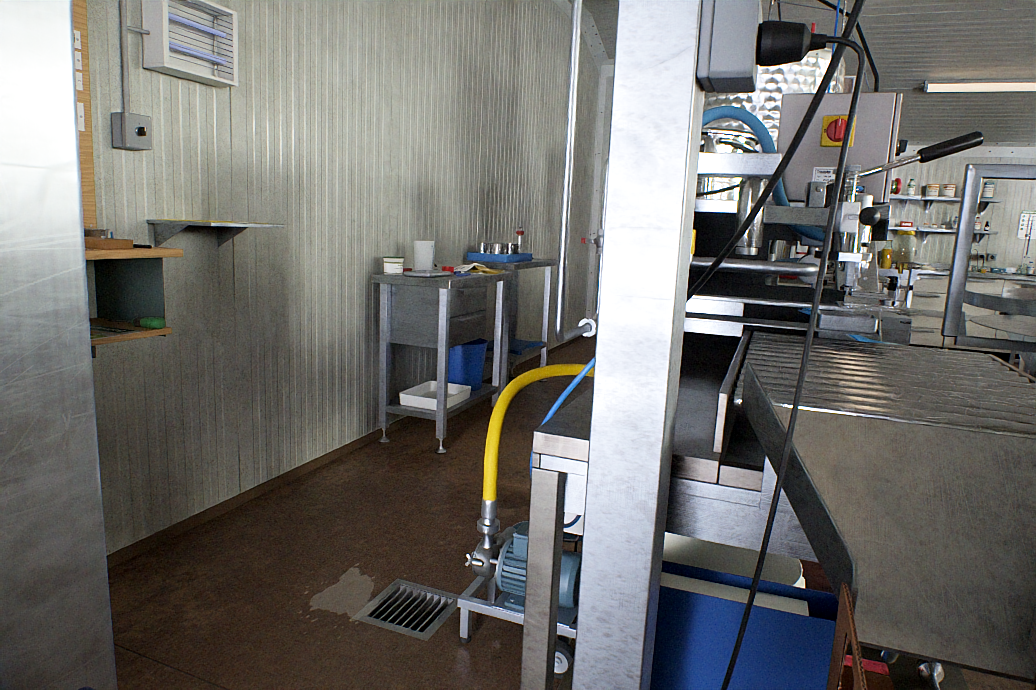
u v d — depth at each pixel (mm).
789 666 847
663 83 632
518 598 1770
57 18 142
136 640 1722
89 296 1918
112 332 1704
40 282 146
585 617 745
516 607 1739
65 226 150
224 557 2174
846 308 1162
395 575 2119
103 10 1857
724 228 1787
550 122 5392
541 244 5501
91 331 1716
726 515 827
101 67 1873
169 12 1960
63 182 148
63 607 158
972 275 6510
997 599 593
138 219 2042
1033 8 4814
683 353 1509
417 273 3177
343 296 3068
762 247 1758
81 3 1778
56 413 152
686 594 880
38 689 154
